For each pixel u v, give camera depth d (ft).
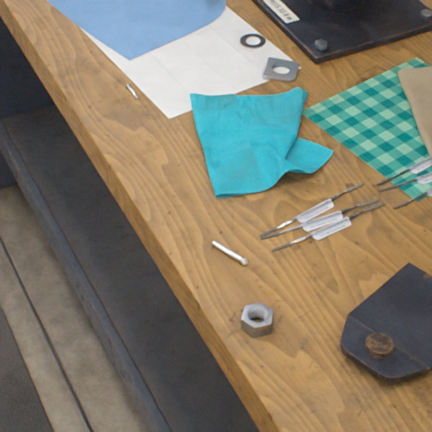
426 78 4.206
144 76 4.188
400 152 3.845
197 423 5.388
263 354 3.063
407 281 3.277
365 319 3.120
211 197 3.614
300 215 3.541
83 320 6.841
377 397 2.952
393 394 2.963
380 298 3.202
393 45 4.439
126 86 4.094
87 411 6.266
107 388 6.407
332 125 3.963
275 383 2.979
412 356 3.011
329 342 3.108
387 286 3.250
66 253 6.348
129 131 3.897
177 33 4.448
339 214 3.557
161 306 6.028
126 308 6.007
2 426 6.138
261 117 3.985
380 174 3.746
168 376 5.625
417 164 3.775
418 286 3.262
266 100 4.076
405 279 3.284
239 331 3.131
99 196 6.777
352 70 4.275
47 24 4.478
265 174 3.685
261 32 4.486
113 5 4.615
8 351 6.590
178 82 4.162
